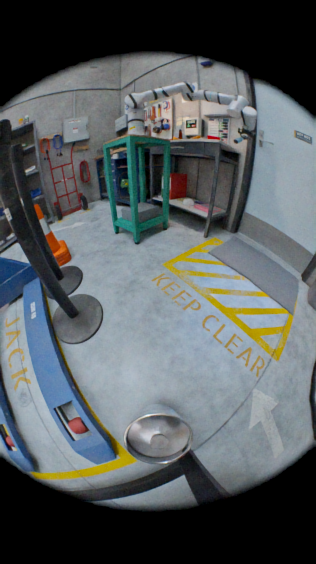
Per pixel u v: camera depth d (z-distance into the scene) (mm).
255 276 903
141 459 143
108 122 1344
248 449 184
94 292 833
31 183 1363
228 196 1191
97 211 1892
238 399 396
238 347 575
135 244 1182
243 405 368
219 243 1208
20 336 582
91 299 770
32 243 349
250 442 212
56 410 329
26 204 446
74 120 953
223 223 1390
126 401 434
